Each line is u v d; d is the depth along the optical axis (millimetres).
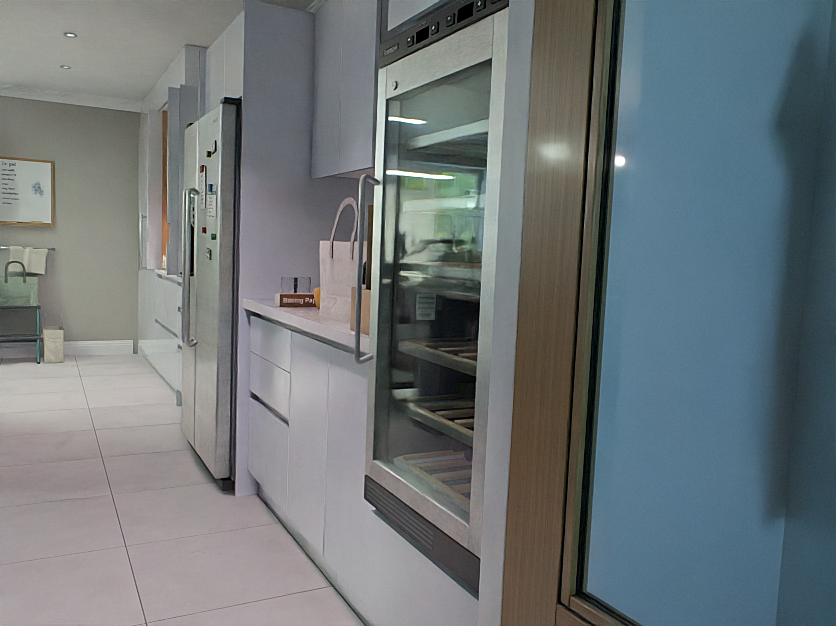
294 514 2638
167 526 2875
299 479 2584
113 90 6356
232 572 2499
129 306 7041
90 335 6903
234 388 3233
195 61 4789
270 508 3105
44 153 6567
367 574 2044
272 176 3169
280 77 3142
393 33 2624
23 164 6490
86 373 5996
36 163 6537
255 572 2506
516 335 1212
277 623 2176
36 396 5076
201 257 3481
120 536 2762
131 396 5198
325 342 2383
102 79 5930
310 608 2274
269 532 2856
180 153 4803
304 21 3167
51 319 6732
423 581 1704
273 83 3130
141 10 4090
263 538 2796
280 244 3218
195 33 4497
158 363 5737
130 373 6076
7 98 6390
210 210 3271
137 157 6939
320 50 3105
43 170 6569
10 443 3921
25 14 4262
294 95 3179
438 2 1631
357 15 2740
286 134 3180
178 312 4878
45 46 4967
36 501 3088
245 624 2163
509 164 1243
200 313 3512
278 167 3178
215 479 3390
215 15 4121
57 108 6580
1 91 6345
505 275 1256
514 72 1228
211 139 3257
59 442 3976
